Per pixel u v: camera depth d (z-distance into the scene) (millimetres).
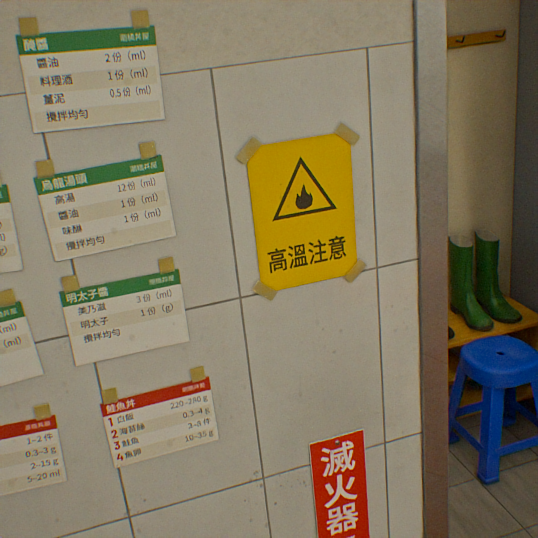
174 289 888
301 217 910
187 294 898
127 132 807
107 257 849
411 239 975
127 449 946
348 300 977
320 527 1099
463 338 2866
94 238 834
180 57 797
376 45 864
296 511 1077
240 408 982
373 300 990
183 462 983
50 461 916
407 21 866
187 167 842
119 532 990
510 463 2807
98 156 806
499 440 2675
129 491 972
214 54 807
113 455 942
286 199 895
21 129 770
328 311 973
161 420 947
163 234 859
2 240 802
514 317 2923
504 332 2903
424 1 855
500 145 2965
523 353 2694
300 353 982
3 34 733
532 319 2961
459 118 2861
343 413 1041
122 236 844
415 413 1085
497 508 2581
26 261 821
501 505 2593
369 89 881
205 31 795
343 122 885
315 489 1070
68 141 790
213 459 997
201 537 1038
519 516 2533
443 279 1005
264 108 847
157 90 799
